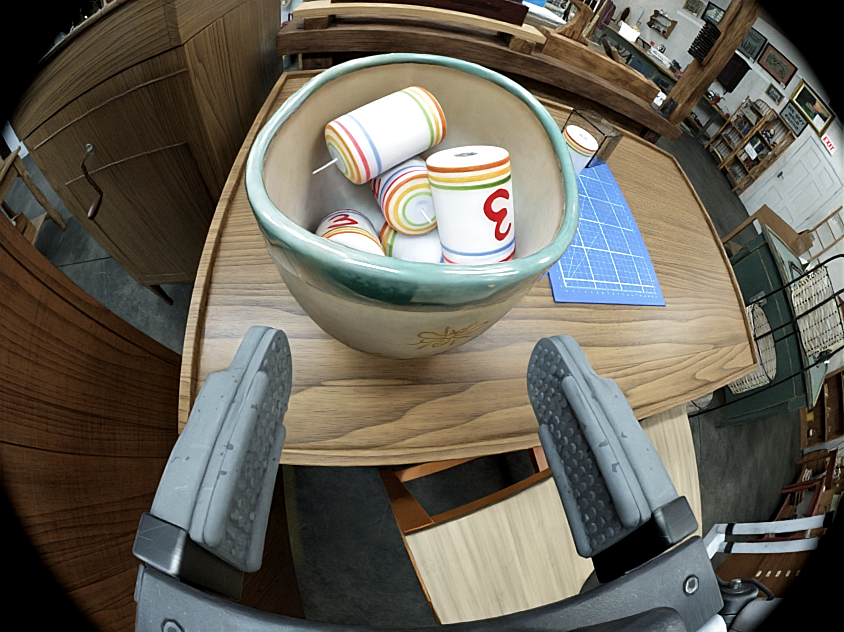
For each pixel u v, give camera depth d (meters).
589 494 0.065
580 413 0.074
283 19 1.612
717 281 0.457
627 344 0.343
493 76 0.174
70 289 0.138
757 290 0.982
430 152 0.252
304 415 0.254
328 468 0.889
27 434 0.062
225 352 0.259
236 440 0.056
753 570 0.504
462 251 0.192
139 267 0.674
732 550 0.185
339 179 0.245
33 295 0.089
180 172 0.427
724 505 1.017
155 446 0.260
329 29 0.405
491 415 0.284
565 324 0.335
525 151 0.195
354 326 0.145
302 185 0.197
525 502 0.310
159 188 0.443
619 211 0.434
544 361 0.103
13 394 0.056
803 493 0.823
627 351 0.339
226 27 0.286
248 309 0.278
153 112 0.285
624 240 0.409
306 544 0.772
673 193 0.534
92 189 0.354
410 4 0.405
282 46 0.414
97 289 0.886
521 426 0.284
